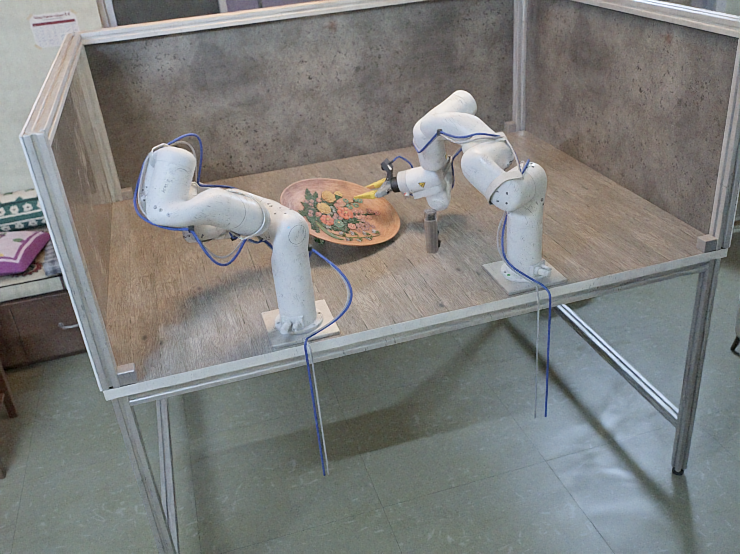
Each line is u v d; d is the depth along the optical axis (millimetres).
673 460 2505
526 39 2995
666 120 2247
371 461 2693
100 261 2144
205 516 2521
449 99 2029
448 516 2435
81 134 2322
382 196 2310
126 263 2325
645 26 2252
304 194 2310
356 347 1899
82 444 2909
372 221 2348
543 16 2827
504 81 3091
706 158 2110
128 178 2820
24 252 3270
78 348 3424
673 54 2155
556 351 3205
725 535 2278
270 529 2447
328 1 2712
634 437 2693
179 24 2596
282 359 1833
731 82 1956
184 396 3134
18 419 3085
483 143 1894
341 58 2853
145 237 2491
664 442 2658
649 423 2753
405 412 2923
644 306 3466
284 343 1829
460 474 2599
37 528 2535
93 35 2534
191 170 1612
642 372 3027
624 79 2410
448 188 2327
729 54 1943
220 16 2624
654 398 2541
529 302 1980
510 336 3335
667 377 2985
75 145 2137
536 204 1921
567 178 2652
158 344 1889
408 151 3049
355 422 2894
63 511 2596
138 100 2707
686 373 2333
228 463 2745
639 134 2393
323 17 2766
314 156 2996
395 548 2336
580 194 2516
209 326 1947
